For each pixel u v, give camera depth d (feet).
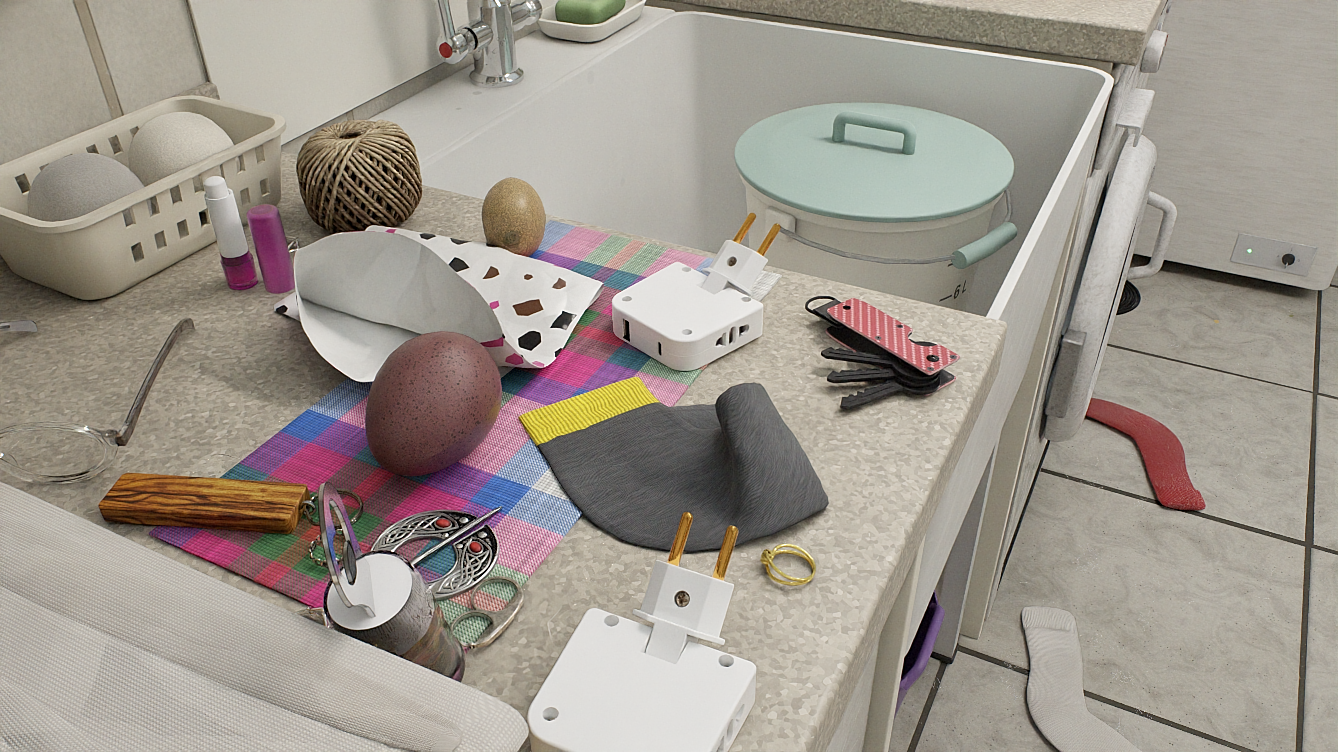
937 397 1.820
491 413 1.637
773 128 3.521
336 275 1.999
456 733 1.038
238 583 1.493
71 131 2.425
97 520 1.602
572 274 2.063
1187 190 7.482
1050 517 5.834
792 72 3.945
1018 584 5.439
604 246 2.259
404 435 1.546
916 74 3.737
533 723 1.218
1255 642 5.113
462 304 1.838
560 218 2.379
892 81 3.788
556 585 1.481
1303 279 7.437
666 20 3.964
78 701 1.061
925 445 1.717
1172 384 6.807
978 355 1.920
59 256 2.021
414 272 1.923
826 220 3.100
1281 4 6.638
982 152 3.340
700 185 4.358
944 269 3.240
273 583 1.484
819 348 1.946
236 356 1.953
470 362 1.612
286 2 2.855
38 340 2.006
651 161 4.091
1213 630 5.177
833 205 3.080
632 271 2.172
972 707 4.837
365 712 1.051
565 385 1.855
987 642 5.138
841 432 1.747
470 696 1.080
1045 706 4.765
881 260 3.091
